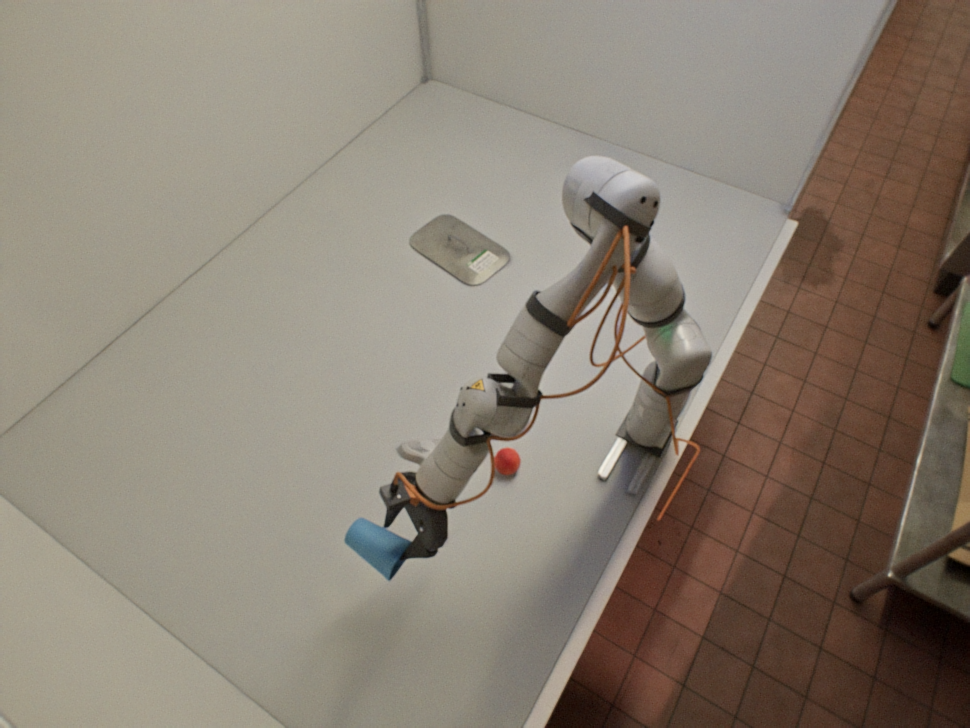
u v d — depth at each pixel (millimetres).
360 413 1412
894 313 2519
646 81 1741
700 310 1566
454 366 1481
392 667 1117
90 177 1308
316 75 1721
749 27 1503
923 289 2588
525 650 1130
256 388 1453
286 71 1627
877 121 3227
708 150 1789
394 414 1409
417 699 1088
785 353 2416
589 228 770
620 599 1910
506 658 1123
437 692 1094
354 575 1209
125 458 1356
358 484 1315
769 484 2114
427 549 961
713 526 2035
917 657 1809
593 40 1740
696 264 1654
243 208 1707
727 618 1876
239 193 1672
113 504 1297
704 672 1794
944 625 1857
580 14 1707
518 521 1265
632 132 1880
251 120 1599
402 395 1437
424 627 1154
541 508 1280
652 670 1799
